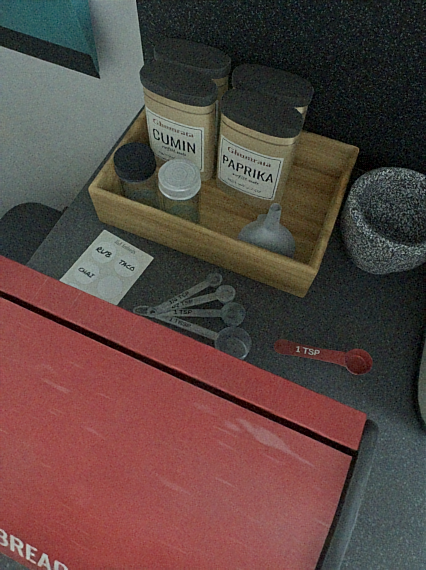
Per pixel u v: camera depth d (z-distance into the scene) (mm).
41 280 285
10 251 862
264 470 240
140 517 245
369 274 491
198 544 239
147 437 249
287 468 240
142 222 475
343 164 520
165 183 429
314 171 549
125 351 370
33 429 258
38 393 261
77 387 260
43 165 929
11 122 838
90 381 261
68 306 277
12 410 261
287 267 432
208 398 255
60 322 384
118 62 594
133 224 488
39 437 257
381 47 423
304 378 435
